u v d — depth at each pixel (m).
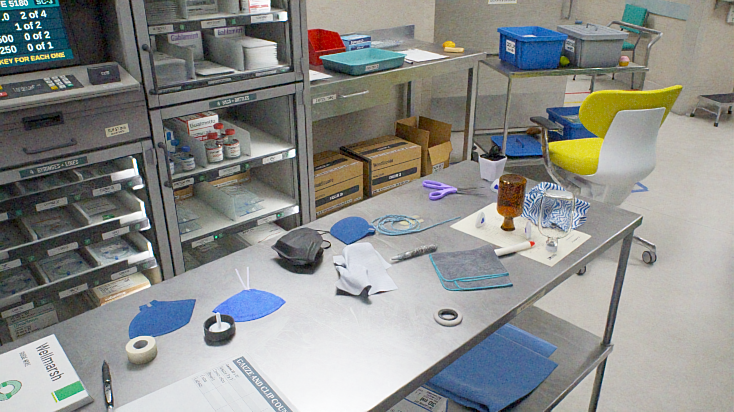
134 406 0.984
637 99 2.651
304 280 1.338
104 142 1.969
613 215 1.638
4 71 1.824
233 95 2.230
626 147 2.771
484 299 1.269
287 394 1.011
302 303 1.256
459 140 4.871
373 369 1.068
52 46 1.899
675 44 5.860
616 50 3.627
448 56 3.230
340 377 1.049
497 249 1.431
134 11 1.899
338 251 1.458
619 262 1.699
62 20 1.910
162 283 1.327
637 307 2.728
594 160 2.856
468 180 1.866
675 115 5.513
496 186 1.771
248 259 1.423
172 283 1.327
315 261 1.378
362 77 2.801
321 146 3.550
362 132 3.734
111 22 2.008
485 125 5.092
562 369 1.718
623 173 2.801
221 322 1.175
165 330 1.168
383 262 1.398
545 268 1.384
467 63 3.324
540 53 3.576
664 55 6.030
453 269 1.366
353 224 1.561
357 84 2.794
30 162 1.869
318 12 3.234
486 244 1.489
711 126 5.207
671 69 5.945
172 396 1.005
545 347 1.805
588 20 7.338
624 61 3.695
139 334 1.155
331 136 3.577
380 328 1.177
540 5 4.749
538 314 1.962
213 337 1.136
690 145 4.754
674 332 2.559
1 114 1.746
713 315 2.671
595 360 1.754
